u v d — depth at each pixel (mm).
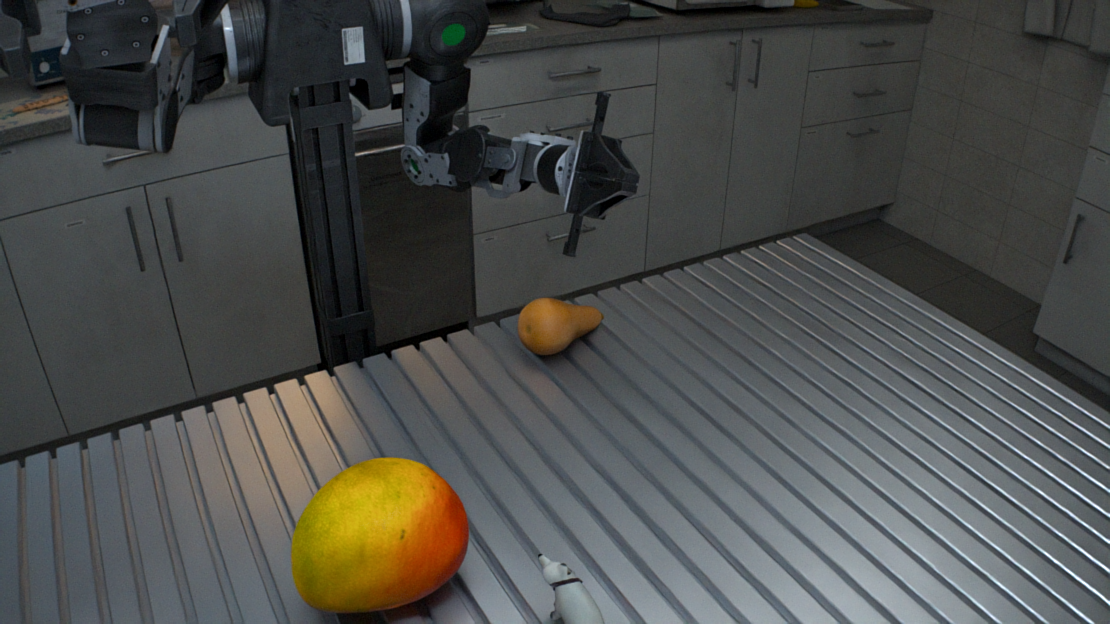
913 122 3032
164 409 2062
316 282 1055
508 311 2527
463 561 689
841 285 1121
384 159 2003
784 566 697
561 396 895
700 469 795
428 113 1010
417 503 604
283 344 2098
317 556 580
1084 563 671
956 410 878
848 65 2715
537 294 2470
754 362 957
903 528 722
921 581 666
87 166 1630
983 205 2849
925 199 3083
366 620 630
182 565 669
